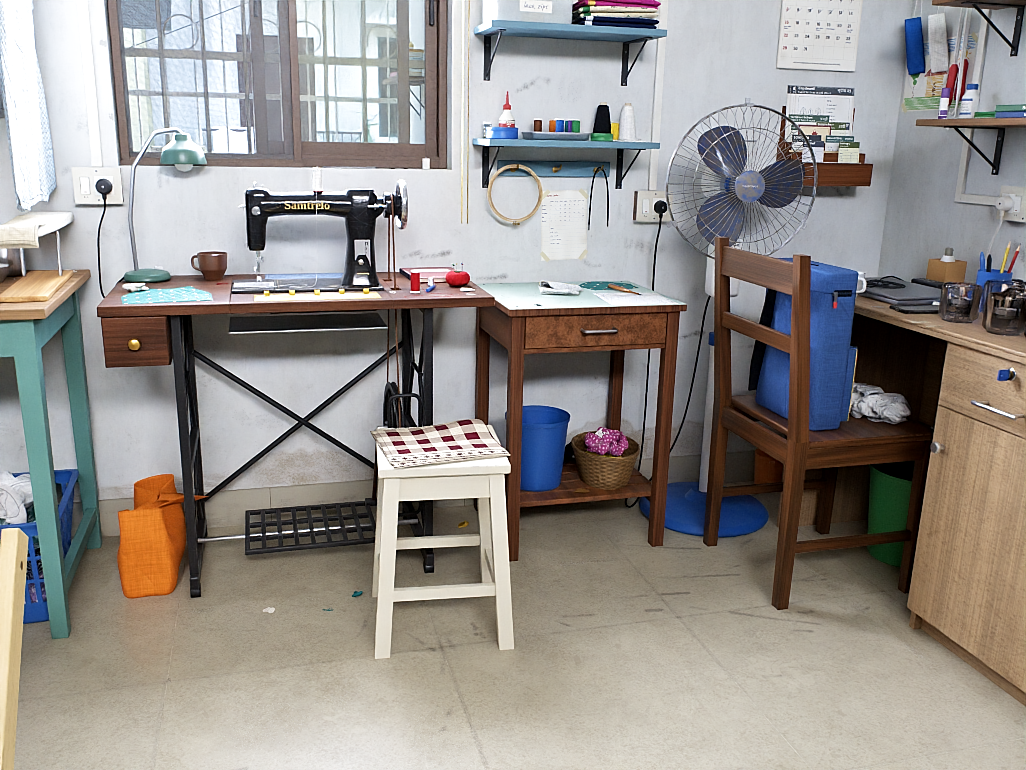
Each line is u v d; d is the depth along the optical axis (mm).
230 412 2650
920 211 2897
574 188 2748
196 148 2365
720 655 2102
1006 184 2562
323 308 2163
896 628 2237
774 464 3020
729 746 1787
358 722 1834
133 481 2628
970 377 1989
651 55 2704
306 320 2404
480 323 2713
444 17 2588
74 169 2345
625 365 2949
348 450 2666
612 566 2527
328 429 2741
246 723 1823
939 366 2732
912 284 2548
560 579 2446
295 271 2594
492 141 2447
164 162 2342
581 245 2801
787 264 2135
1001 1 2412
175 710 1858
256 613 2239
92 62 2314
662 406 2540
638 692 1954
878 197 3035
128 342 2044
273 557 2535
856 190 3006
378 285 2351
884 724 1865
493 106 2621
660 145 2785
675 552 2622
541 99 2652
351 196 2305
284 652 2074
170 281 2389
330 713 1860
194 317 2554
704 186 2690
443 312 2741
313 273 2573
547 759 1737
